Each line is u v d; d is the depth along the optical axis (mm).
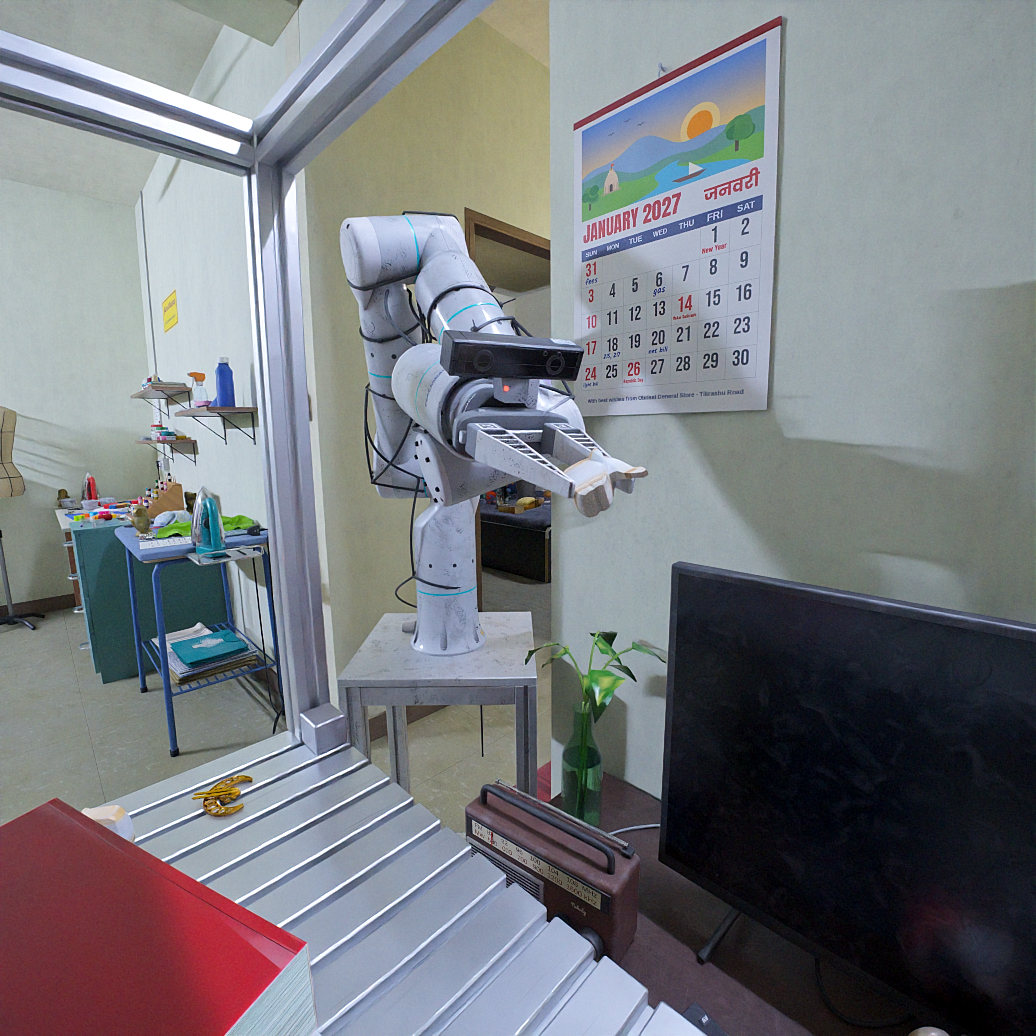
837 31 575
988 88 490
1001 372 515
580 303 882
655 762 887
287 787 491
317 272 1649
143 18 1908
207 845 425
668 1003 546
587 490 322
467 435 412
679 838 656
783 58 620
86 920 203
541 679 2464
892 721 470
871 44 554
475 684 900
